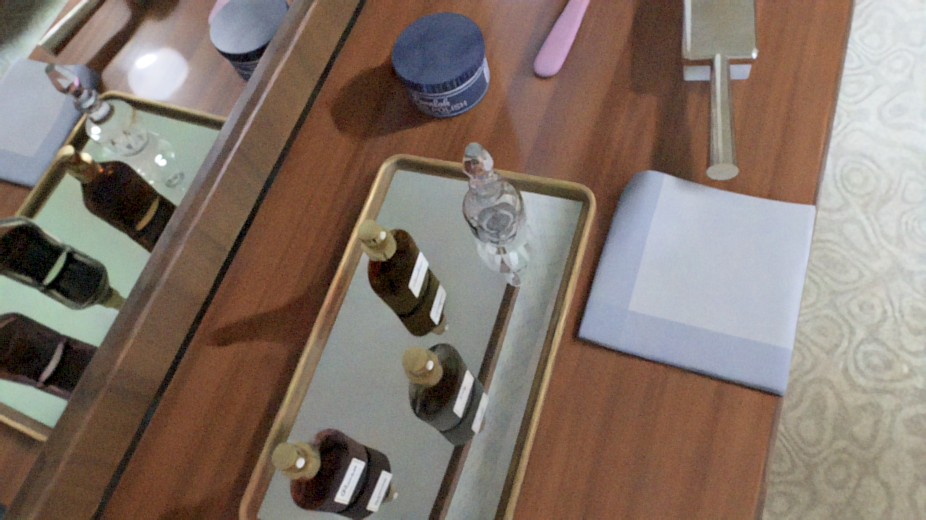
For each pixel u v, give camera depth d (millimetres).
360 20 726
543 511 477
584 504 473
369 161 642
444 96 613
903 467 1132
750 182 550
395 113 661
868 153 1382
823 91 572
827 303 1272
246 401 563
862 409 1183
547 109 624
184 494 539
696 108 591
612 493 472
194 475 544
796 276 504
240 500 527
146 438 568
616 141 594
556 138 609
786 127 565
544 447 496
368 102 674
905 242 1290
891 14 1511
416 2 720
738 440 470
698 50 571
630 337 511
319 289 594
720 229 535
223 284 618
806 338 1253
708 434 476
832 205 1352
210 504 531
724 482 460
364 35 715
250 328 592
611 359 513
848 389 1201
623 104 609
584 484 479
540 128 617
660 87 608
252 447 544
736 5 582
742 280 513
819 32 597
